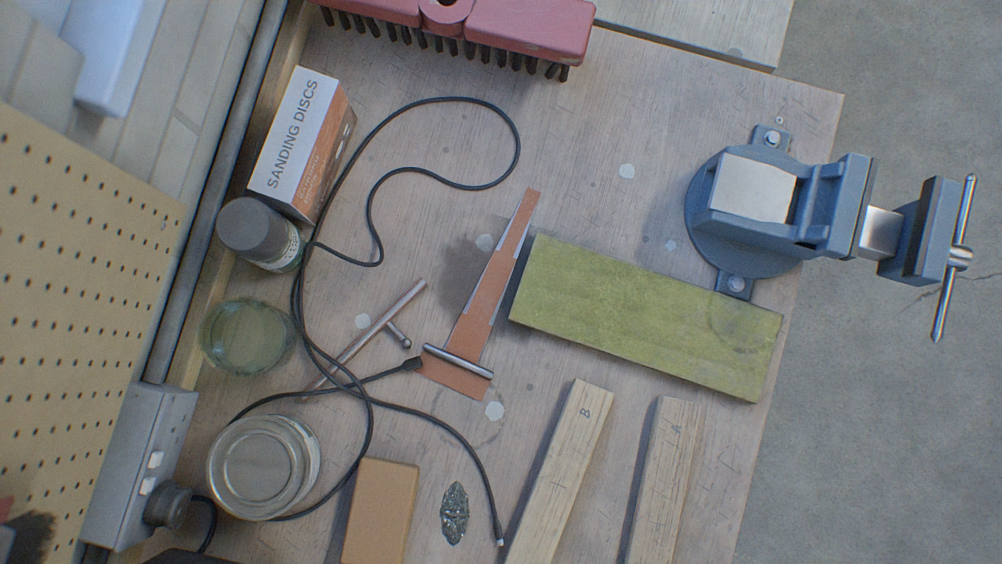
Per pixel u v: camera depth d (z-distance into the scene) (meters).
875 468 1.848
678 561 0.947
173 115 0.772
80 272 0.633
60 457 0.683
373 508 0.925
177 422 0.866
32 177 0.540
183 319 0.871
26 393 0.605
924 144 1.930
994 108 1.941
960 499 1.843
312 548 0.945
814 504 1.838
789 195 0.903
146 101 0.715
